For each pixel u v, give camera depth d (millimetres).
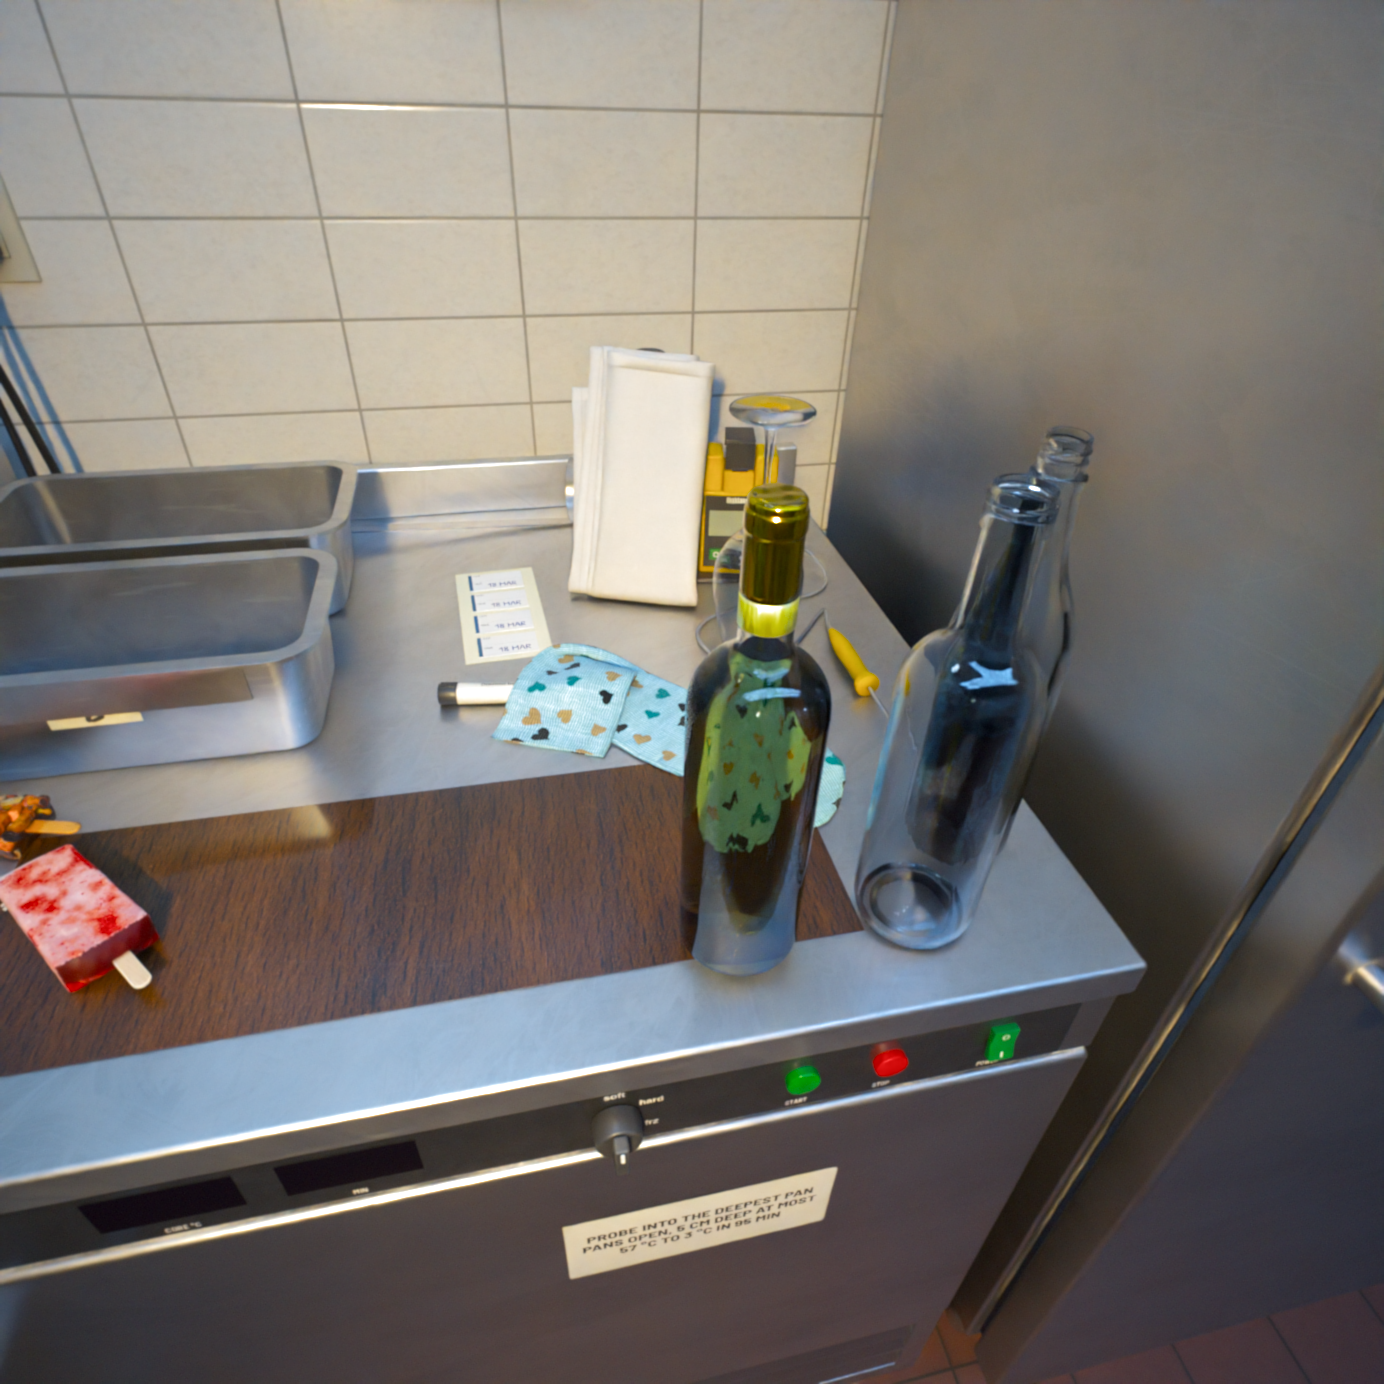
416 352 996
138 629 735
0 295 879
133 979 498
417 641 812
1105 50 579
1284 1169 706
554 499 1049
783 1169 615
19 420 949
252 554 731
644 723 719
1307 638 478
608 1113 511
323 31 812
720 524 891
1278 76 459
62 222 855
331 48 821
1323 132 438
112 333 919
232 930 544
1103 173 593
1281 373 476
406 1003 506
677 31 871
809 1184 639
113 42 786
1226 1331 1159
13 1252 470
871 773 683
